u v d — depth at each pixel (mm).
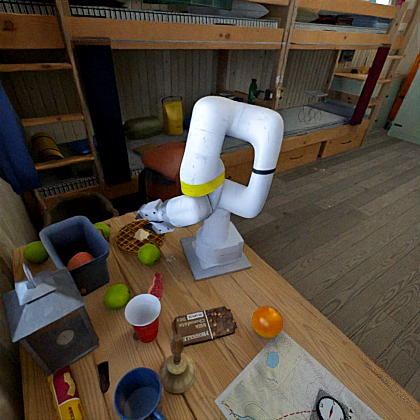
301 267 1808
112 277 769
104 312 676
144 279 768
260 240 2019
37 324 455
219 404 520
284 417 508
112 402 518
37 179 826
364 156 3497
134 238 887
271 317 600
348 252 1953
